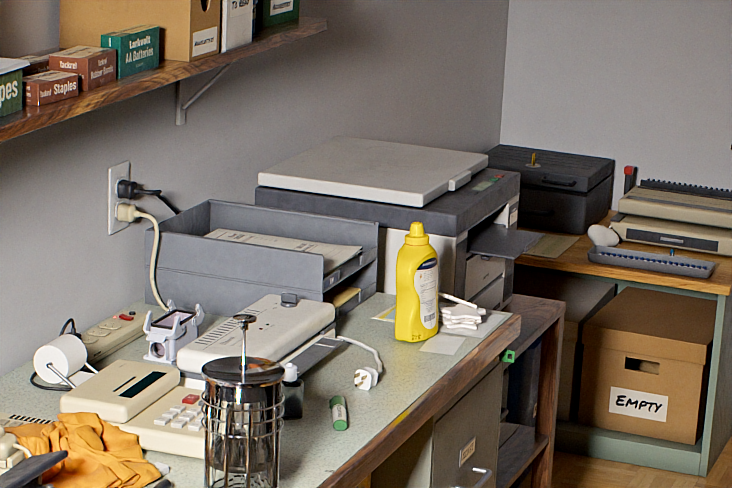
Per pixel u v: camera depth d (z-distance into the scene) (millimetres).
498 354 3259
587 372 4855
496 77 5143
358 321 3264
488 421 3349
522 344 3669
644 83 5095
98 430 2613
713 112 5061
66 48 2889
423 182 3553
